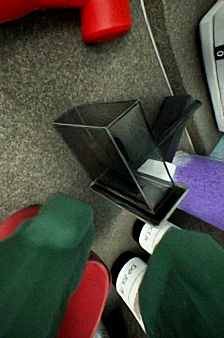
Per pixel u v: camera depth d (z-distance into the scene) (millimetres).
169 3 283
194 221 384
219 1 314
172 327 53
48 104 202
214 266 51
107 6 168
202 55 343
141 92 278
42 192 222
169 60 332
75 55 208
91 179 261
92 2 170
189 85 361
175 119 278
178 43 315
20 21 173
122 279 306
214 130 462
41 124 203
